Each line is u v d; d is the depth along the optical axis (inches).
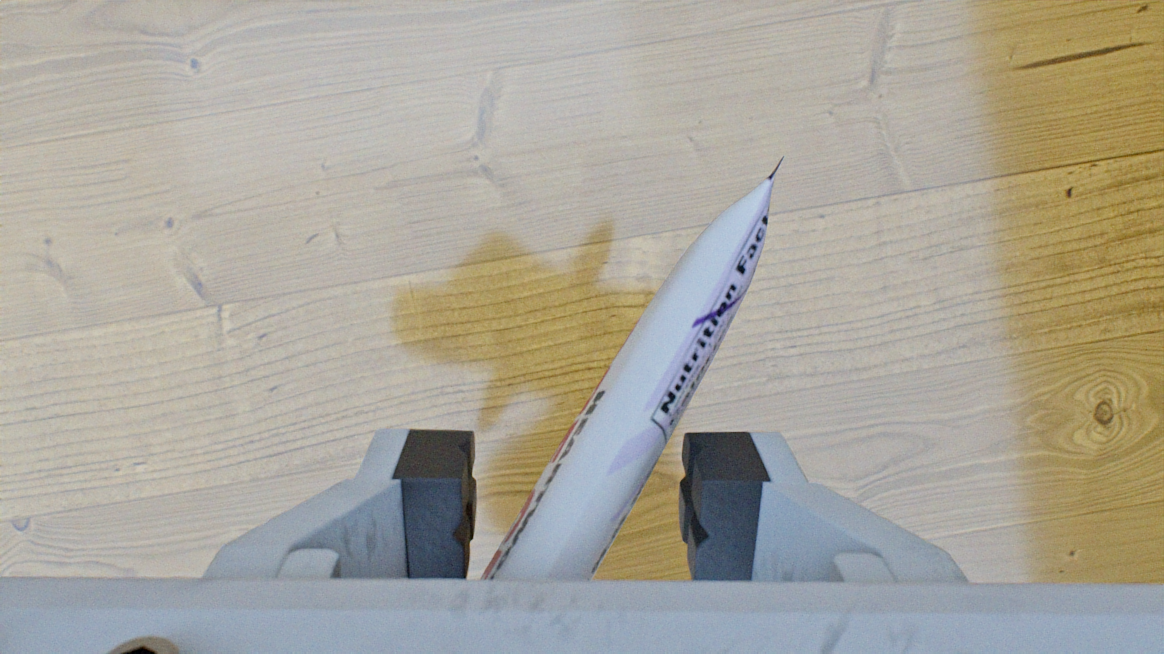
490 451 11.57
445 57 10.92
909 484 11.79
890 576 3.46
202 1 10.75
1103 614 2.81
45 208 11.02
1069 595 2.94
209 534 11.61
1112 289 11.52
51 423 11.36
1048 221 11.39
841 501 4.07
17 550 11.57
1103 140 11.27
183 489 11.52
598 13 10.90
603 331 11.41
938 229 11.36
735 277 4.69
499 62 10.94
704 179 11.20
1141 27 11.10
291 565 3.48
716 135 11.13
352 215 11.13
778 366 11.53
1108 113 11.23
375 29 10.85
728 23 10.96
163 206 11.05
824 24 10.99
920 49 11.06
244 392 11.38
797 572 4.14
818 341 11.50
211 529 11.60
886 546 3.67
